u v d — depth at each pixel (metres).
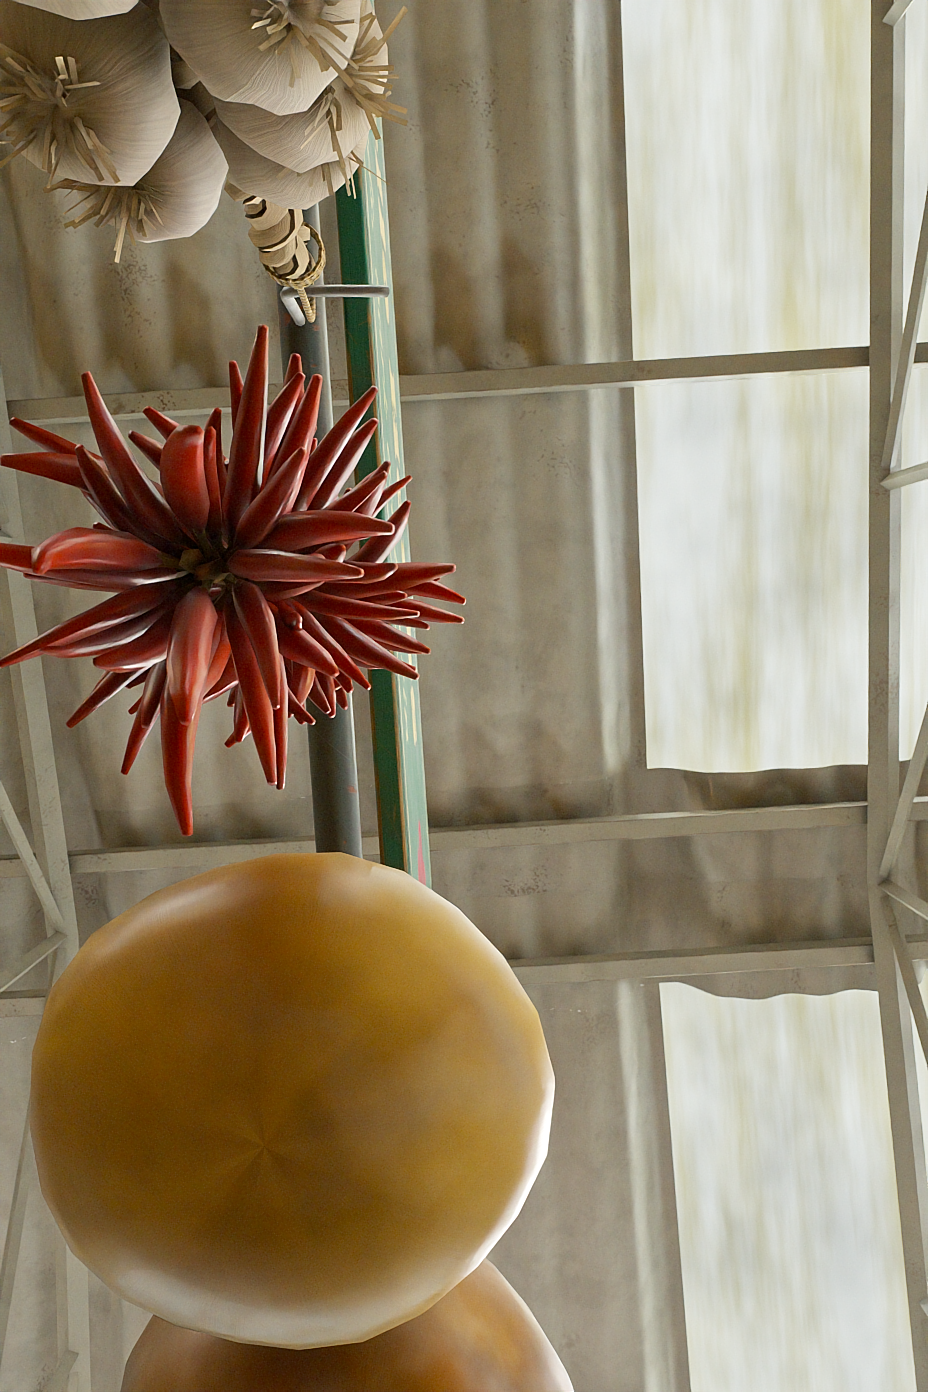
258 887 0.422
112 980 0.412
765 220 3.310
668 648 3.705
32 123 0.337
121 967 0.413
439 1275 0.419
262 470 0.347
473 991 0.419
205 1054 0.395
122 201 0.386
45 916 3.536
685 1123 3.790
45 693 3.406
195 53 0.317
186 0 0.310
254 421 0.328
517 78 3.215
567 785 3.589
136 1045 0.401
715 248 3.315
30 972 3.744
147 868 3.534
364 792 3.812
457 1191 0.410
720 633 3.533
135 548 0.322
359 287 0.689
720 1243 3.664
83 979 0.419
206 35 0.312
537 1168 0.439
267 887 0.421
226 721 3.577
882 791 3.457
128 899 3.669
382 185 1.132
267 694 0.316
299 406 0.330
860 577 3.490
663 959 3.546
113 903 3.698
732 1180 3.617
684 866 3.804
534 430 3.400
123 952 0.415
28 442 3.587
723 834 3.658
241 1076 0.391
